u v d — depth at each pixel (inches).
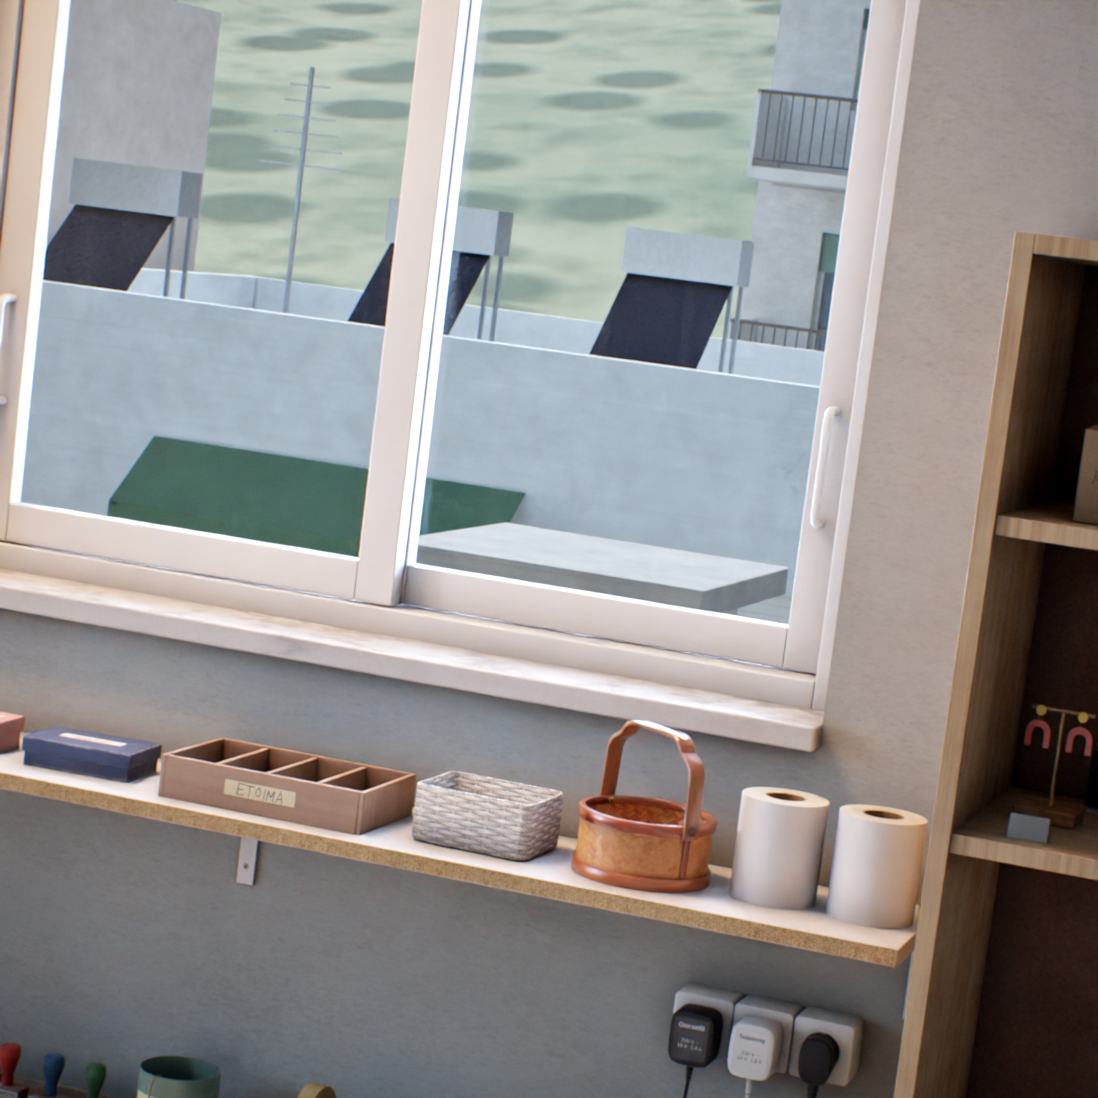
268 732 121.34
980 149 109.75
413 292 121.95
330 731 120.40
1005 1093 111.48
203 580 125.82
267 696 121.23
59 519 128.26
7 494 129.02
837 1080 112.56
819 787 113.69
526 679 116.12
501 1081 119.06
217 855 122.55
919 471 111.44
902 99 114.23
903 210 110.89
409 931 119.91
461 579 123.56
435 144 121.13
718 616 119.98
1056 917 110.31
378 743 119.73
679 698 115.59
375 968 120.54
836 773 113.42
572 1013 117.81
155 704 122.97
